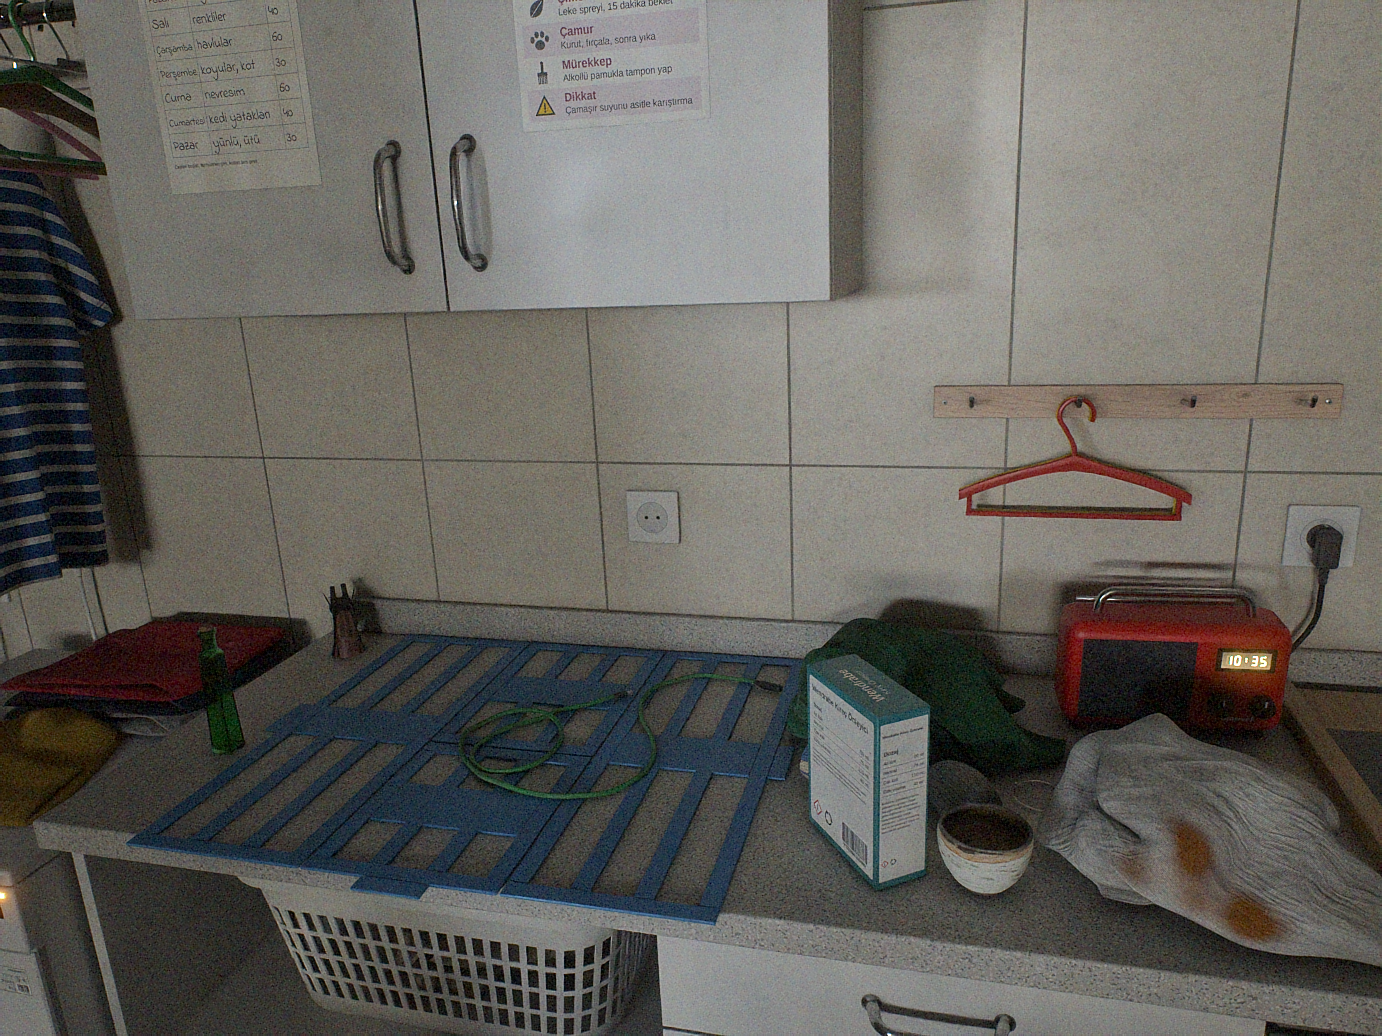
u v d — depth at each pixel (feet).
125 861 4.231
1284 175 3.946
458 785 3.954
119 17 3.812
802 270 3.427
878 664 4.129
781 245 3.422
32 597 6.288
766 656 5.040
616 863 3.425
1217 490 4.334
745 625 5.021
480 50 3.497
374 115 3.662
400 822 3.716
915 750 3.135
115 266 5.446
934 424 4.563
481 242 3.694
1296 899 2.824
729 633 5.057
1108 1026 3.058
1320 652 4.364
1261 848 2.936
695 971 3.401
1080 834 3.072
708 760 4.050
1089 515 4.318
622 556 5.155
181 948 4.557
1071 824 3.247
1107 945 2.932
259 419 5.485
